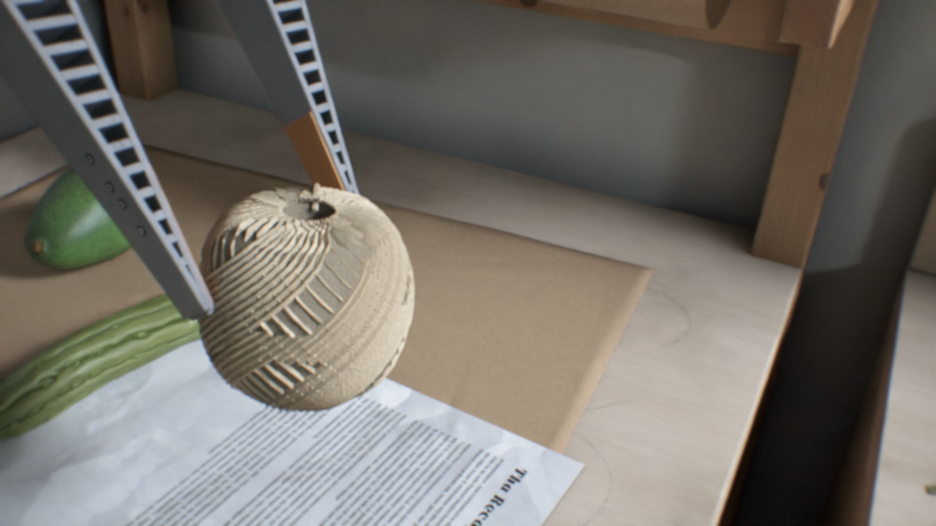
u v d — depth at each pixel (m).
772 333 0.607
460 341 0.584
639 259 0.683
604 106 0.764
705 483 0.484
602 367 0.567
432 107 0.842
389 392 0.536
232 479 0.470
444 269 0.659
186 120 0.874
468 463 0.488
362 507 0.458
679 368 0.569
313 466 0.481
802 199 0.657
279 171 0.787
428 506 0.460
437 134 0.853
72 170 0.621
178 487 0.464
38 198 0.726
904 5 0.630
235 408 0.518
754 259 0.691
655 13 0.471
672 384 0.555
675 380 0.559
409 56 0.828
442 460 0.489
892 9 0.634
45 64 0.274
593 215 0.741
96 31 0.943
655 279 0.660
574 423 0.520
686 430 0.520
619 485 0.480
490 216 0.732
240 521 0.446
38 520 0.442
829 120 0.624
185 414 0.512
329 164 0.358
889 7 0.635
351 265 0.301
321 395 0.313
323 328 0.297
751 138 0.720
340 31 0.850
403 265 0.321
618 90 0.752
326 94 0.361
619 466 0.492
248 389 0.317
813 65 0.612
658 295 0.641
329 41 0.860
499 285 0.643
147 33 0.886
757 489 0.872
